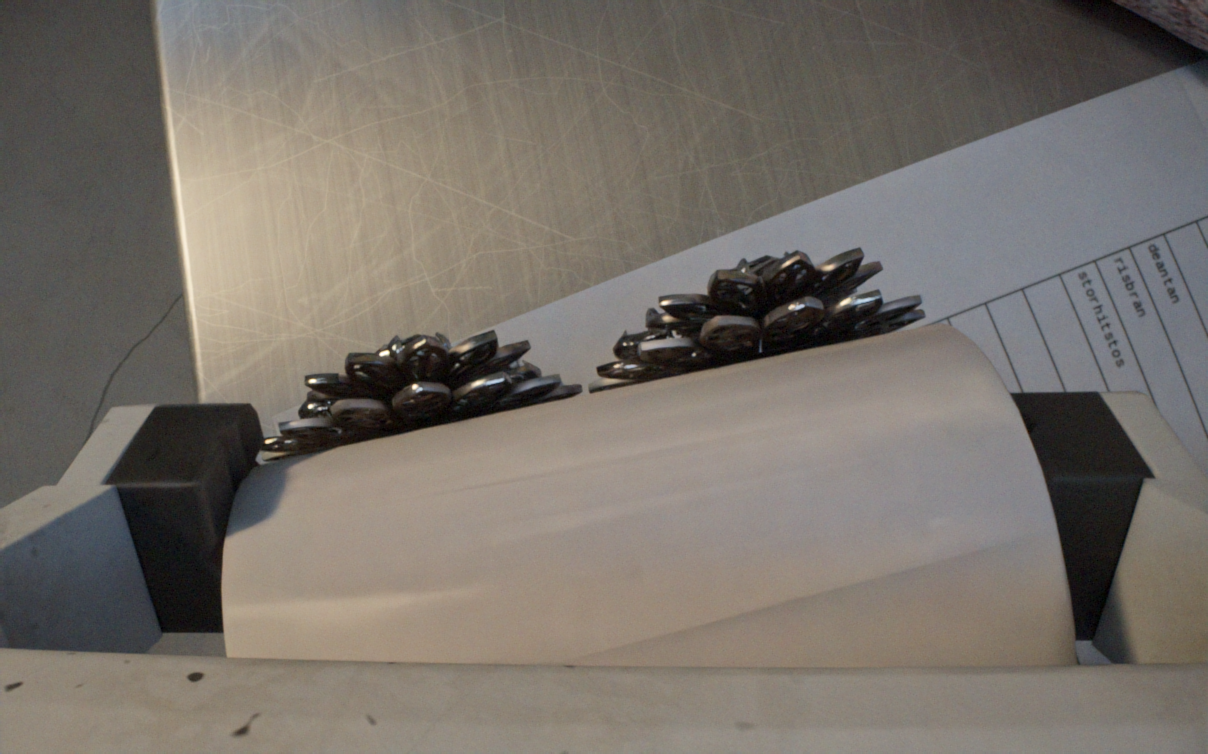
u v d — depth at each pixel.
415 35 0.233
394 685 0.061
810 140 0.213
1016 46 0.204
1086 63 0.201
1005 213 0.203
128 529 0.101
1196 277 0.193
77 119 1.240
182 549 0.102
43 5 1.264
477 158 0.228
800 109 0.214
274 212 0.237
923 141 0.208
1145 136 0.197
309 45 0.238
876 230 0.209
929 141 0.208
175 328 1.194
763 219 0.214
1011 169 0.203
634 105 0.221
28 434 1.225
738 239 0.215
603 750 0.054
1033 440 0.087
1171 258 0.195
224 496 0.103
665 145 0.219
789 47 0.215
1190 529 0.076
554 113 0.225
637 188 0.220
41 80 1.256
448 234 0.228
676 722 0.055
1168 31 0.197
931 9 0.209
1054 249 0.201
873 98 0.211
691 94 0.219
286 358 0.234
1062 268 0.200
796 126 0.214
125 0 1.239
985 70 0.206
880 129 0.210
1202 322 0.193
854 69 0.212
